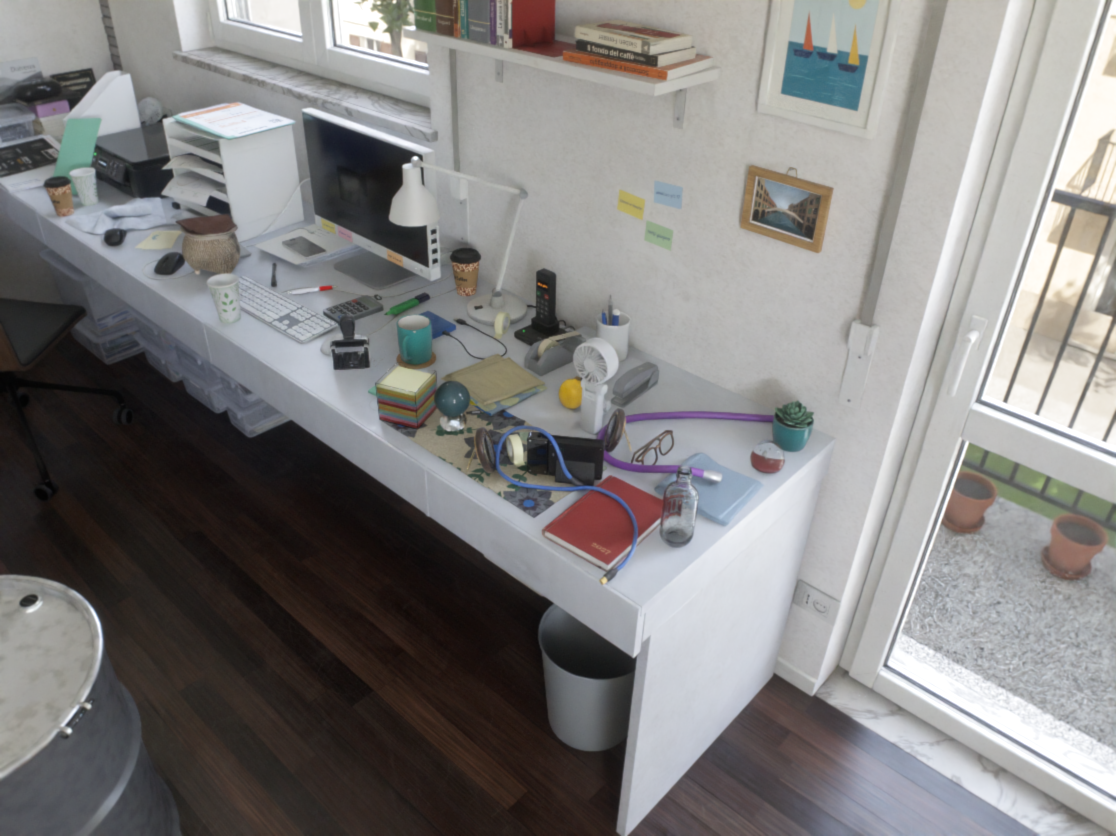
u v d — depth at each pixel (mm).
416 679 2259
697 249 1937
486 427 1876
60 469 2937
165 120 2663
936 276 1597
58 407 3247
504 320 2203
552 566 1585
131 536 2673
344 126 2322
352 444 1935
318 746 2083
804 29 1564
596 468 1714
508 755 2080
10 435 3091
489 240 2406
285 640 2353
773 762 2080
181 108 3333
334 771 2029
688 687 1814
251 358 2124
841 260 1709
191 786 1981
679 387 2041
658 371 2036
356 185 2391
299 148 2874
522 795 1993
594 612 1553
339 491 2885
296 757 2056
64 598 1484
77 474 2917
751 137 1734
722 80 1726
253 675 2252
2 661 1376
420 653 2331
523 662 2316
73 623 1448
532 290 2367
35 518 2727
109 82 3159
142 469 2951
